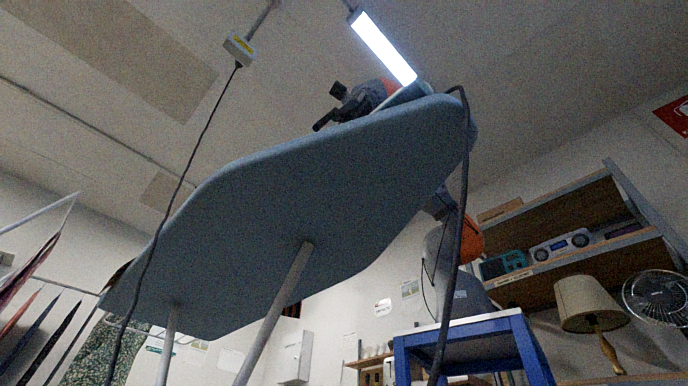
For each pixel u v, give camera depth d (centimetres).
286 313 85.1
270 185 49.1
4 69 206.2
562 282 145.9
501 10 166.2
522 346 73.5
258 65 194.8
